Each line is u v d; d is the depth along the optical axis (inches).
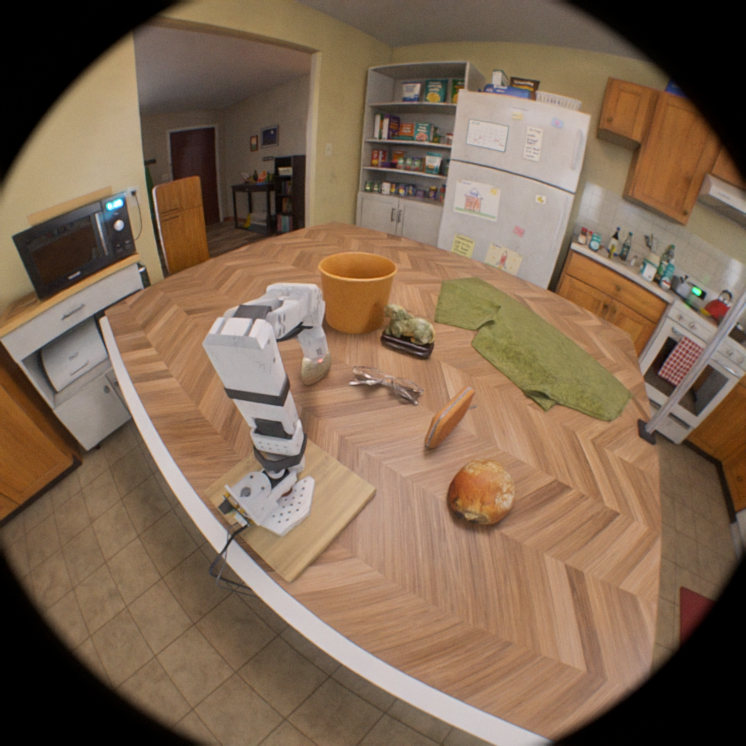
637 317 48.70
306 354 16.09
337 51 48.63
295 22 34.80
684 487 39.94
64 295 25.20
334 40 45.18
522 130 39.77
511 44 40.58
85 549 25.14
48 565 20.03
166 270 111.70
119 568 25.44
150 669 15.98
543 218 48.65
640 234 51.85
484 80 52.66
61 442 31.63
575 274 55.74
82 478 34.49
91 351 36.44
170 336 24.51
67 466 31.46
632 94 27.20
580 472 16.12
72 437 38.05
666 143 28.60
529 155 42.22
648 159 33.73
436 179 85.14
